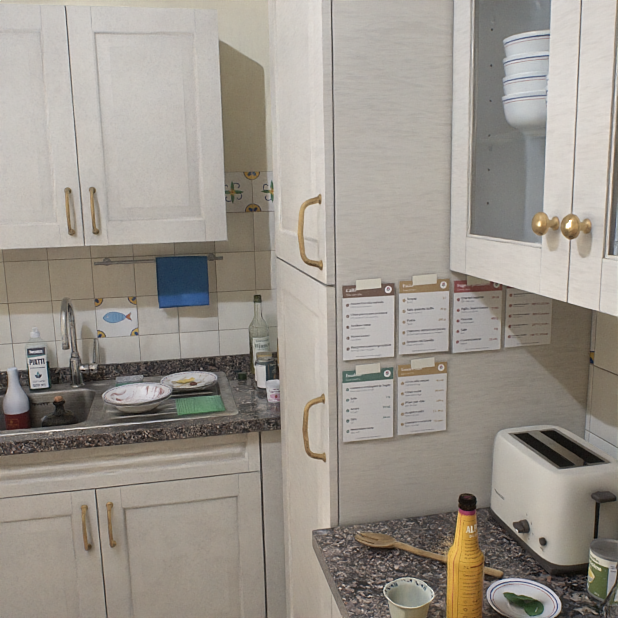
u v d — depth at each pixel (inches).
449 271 51.69
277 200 68.99
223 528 82.01
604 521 45.24
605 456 47.54
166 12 79.11
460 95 47.73
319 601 60.04
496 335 53.38
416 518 54.42
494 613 42.07
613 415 53.21
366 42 47.21
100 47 78.53
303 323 59.59
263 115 96.36
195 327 99.77
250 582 84.05
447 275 51.71
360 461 53.03
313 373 56.61
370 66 47.57
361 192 49.10
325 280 50.01
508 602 42.80
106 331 97.15
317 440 56.83
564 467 45.81
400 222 50.14
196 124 82.43
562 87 35.59
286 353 69.51
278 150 67.50
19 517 76.45
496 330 53.30
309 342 57.48
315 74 49.13
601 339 54.16
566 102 35.32
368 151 48.66
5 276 92.95
